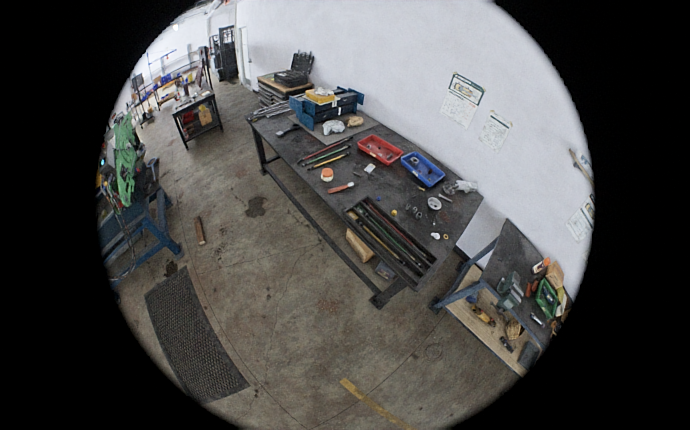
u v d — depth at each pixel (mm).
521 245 1204
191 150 2956
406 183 1501
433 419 878
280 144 1680
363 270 1959
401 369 1322
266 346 1376
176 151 2934
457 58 1104
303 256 1997
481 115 1234
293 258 1971
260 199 2398
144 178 1434
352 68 1977
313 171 1492
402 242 1160
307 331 1526
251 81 4484
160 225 1601
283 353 1360
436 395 1090
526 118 921
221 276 1727
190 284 1579
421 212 1336
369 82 1929
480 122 1273
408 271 1061
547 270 1024
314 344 1454
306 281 1834
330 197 1349
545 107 733
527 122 929
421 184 1512
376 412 1017
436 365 1322
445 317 1652
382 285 1869
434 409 972
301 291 1765
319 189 1385
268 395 1048
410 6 1037
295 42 2383
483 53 909
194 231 1992
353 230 1250
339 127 1792
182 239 1894
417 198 1414
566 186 804
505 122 1089
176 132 3387
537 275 1018
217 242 1959
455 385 1133
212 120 3271
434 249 1159
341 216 1261
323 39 1988
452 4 778
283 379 1191
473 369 1222
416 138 1884
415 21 1124
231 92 4770
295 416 935
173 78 4076
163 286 1469
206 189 2416
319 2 1597
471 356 1332
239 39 3873
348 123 1889
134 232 1175
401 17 1179
